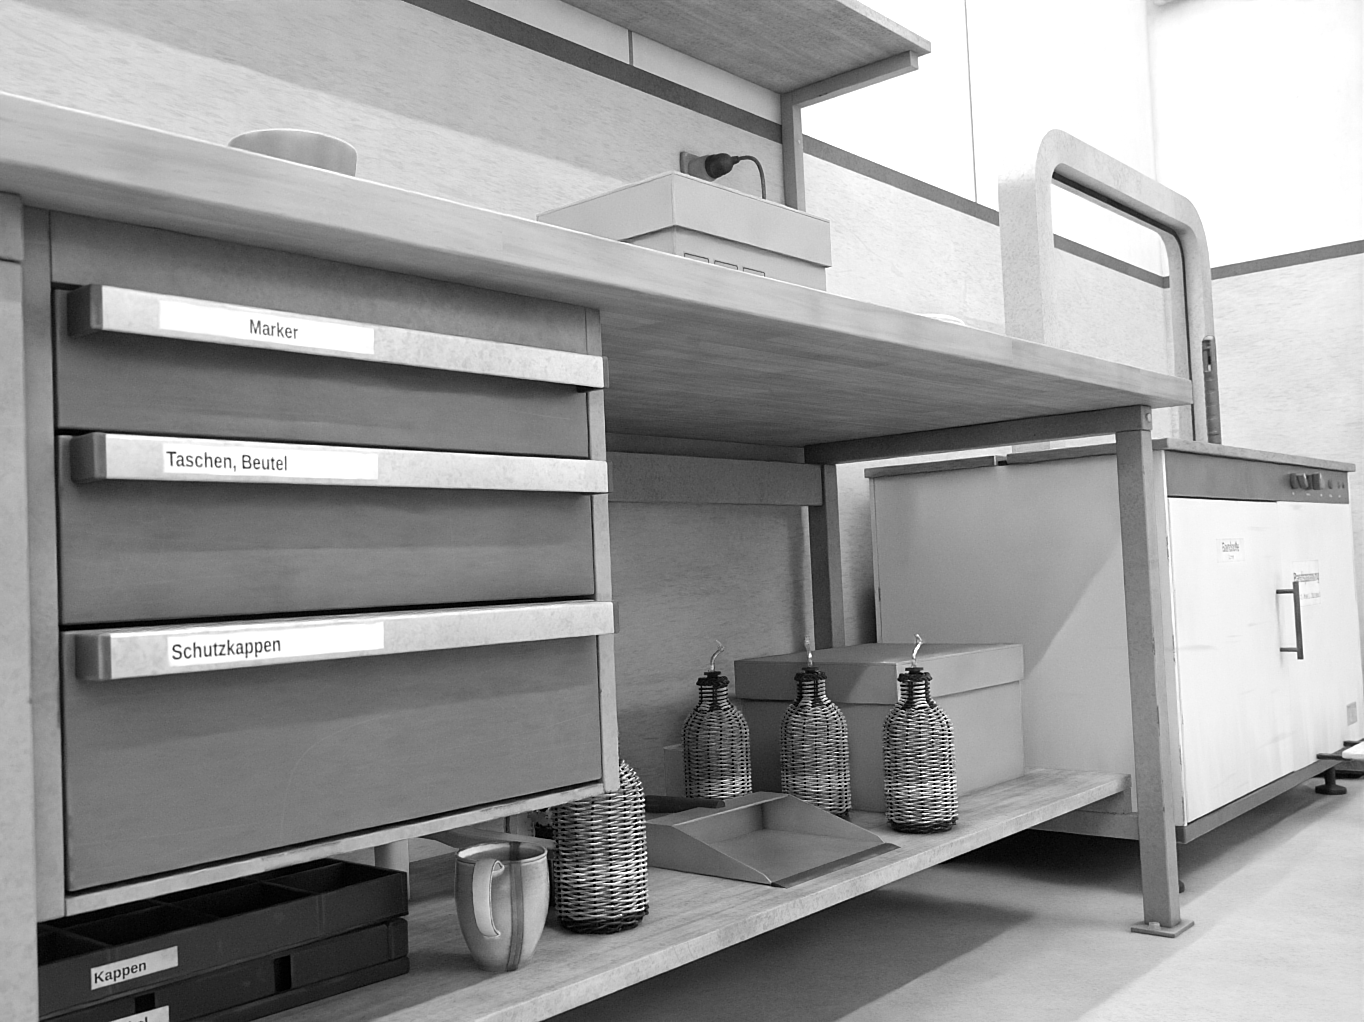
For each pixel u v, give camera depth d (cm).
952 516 248.4
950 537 248.6
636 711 213.5
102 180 73.7
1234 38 397.2
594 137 214.5
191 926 104.4
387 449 92.1
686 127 233.1
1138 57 407.2
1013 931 206.4
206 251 85.9
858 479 269.0
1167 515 221.7
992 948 197.8
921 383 170.5
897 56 237.8
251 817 85.8
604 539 113.0
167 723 81.8
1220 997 171.6
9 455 73.9
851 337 134.1
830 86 247.7
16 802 73.1
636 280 107.9
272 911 109.8
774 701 198.8
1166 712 205.4
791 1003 176.8
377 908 118.0
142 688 80.7
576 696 109.2
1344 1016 162.7
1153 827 203.2
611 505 212.1
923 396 183.7
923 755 169.7
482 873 114.0
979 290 315.4
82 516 78.6
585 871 128.7
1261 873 236.4
